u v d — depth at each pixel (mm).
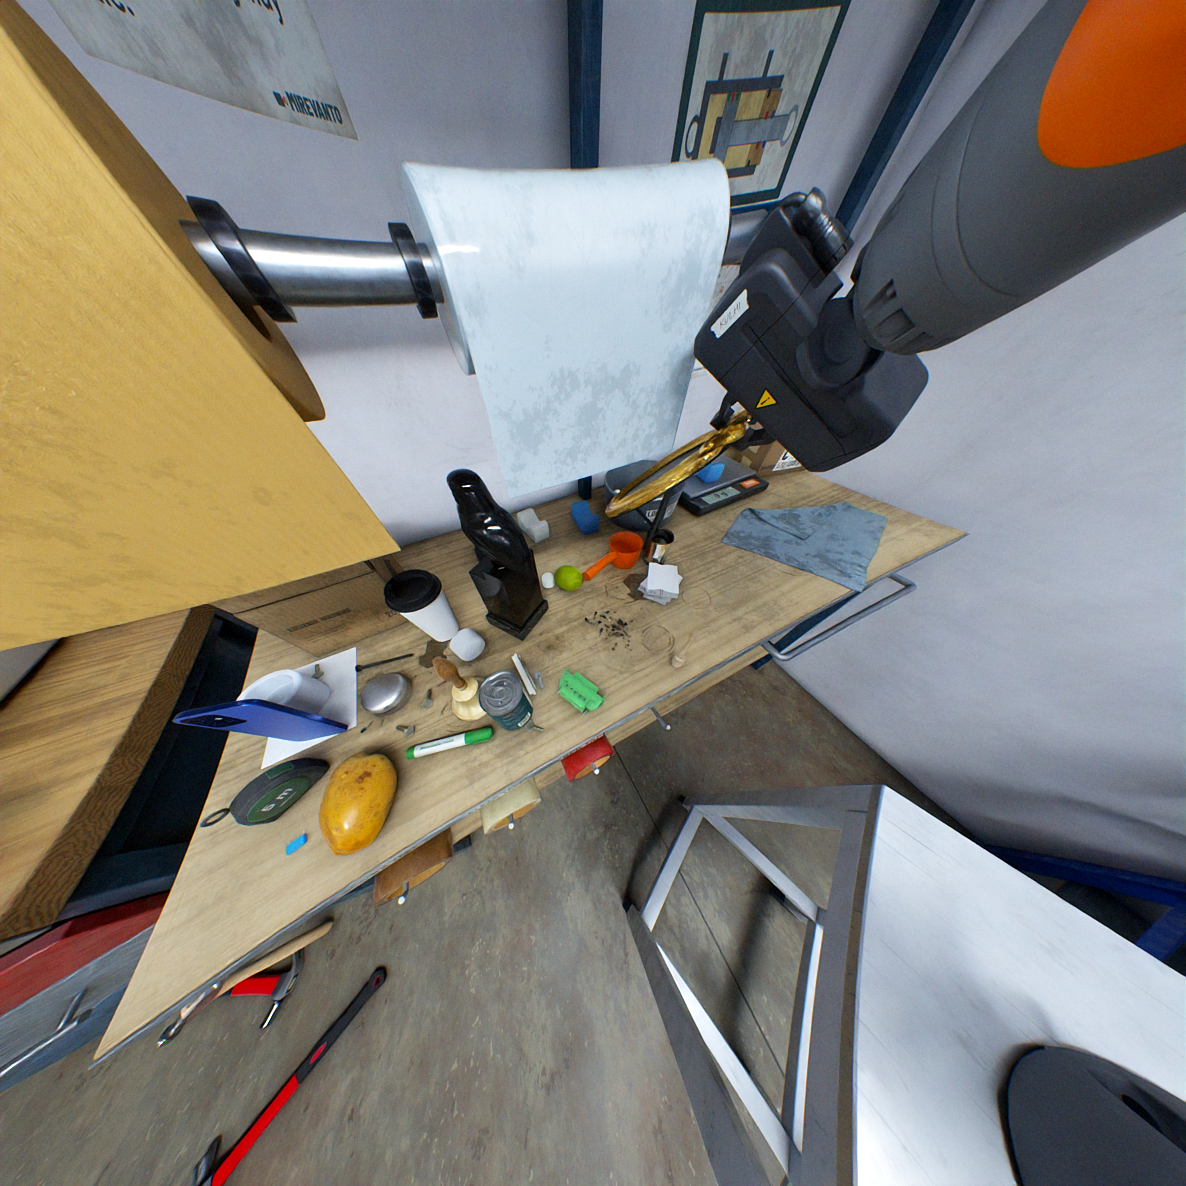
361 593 514
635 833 1059
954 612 857
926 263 167
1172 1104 271
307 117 391
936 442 771
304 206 417
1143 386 604
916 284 172
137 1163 821
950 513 793
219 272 183
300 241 189
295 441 202
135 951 549
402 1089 813
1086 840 880
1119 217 145
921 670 969
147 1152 826
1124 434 624
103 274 151
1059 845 922
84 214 145
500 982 882
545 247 207
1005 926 319
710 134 544
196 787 536
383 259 200
